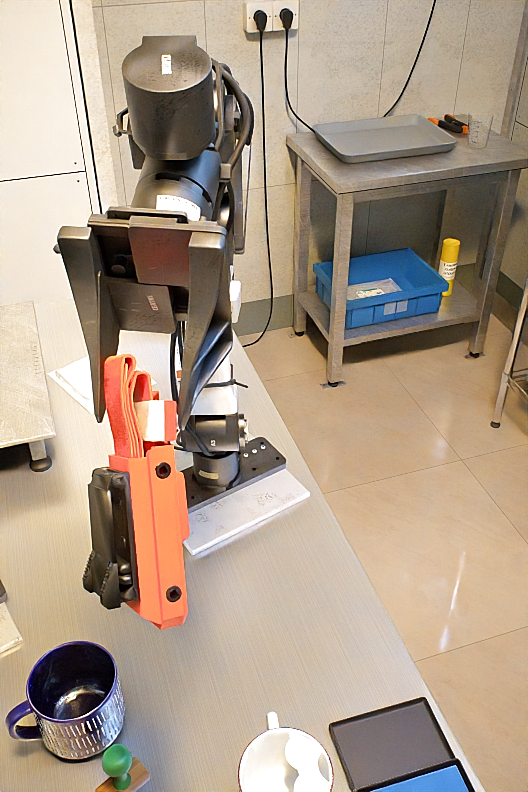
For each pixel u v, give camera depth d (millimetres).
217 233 446
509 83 2672
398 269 2883
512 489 2277
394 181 2226
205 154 533
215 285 456
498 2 2482
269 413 1182
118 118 545
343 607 892
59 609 892
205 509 1007
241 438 957
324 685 812
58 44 1567
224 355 515
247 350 2873
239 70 2347
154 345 1335
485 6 2476
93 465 1089
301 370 2768
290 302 2933
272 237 2736
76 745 723
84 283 464
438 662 1814
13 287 1853
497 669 1798
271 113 2461
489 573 2025
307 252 2727
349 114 2549
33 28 1535
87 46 1589
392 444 2441
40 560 950
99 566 465
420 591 1980
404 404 2607
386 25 2410
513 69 2634
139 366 1284
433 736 764
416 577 2016
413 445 2437
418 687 810
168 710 791
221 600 901
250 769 695
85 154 1718
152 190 502
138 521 454
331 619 879
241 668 829
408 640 1862
